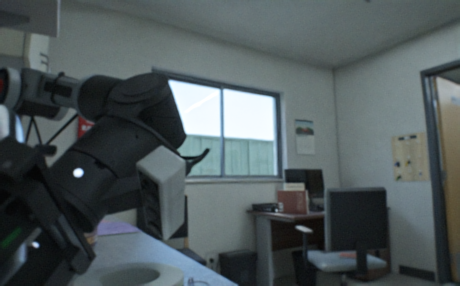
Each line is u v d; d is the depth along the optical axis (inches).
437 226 106.44
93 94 11.79
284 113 133.09
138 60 100.06
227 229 110.16
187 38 111.02
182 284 7.81
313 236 124.11
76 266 8.75
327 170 142.92
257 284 108.40
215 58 116.56
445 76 170.34
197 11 103.62
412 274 112.82
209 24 112.18
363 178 135.60
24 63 36.55
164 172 7.55
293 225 119.09
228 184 112.73
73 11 90.75
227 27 114.53
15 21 20.19
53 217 6.93
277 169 131.34
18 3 19.10
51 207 6.74
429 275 107.25
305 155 136.41
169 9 102.10
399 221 119.75
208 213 106.82
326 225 74.52
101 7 95.54
